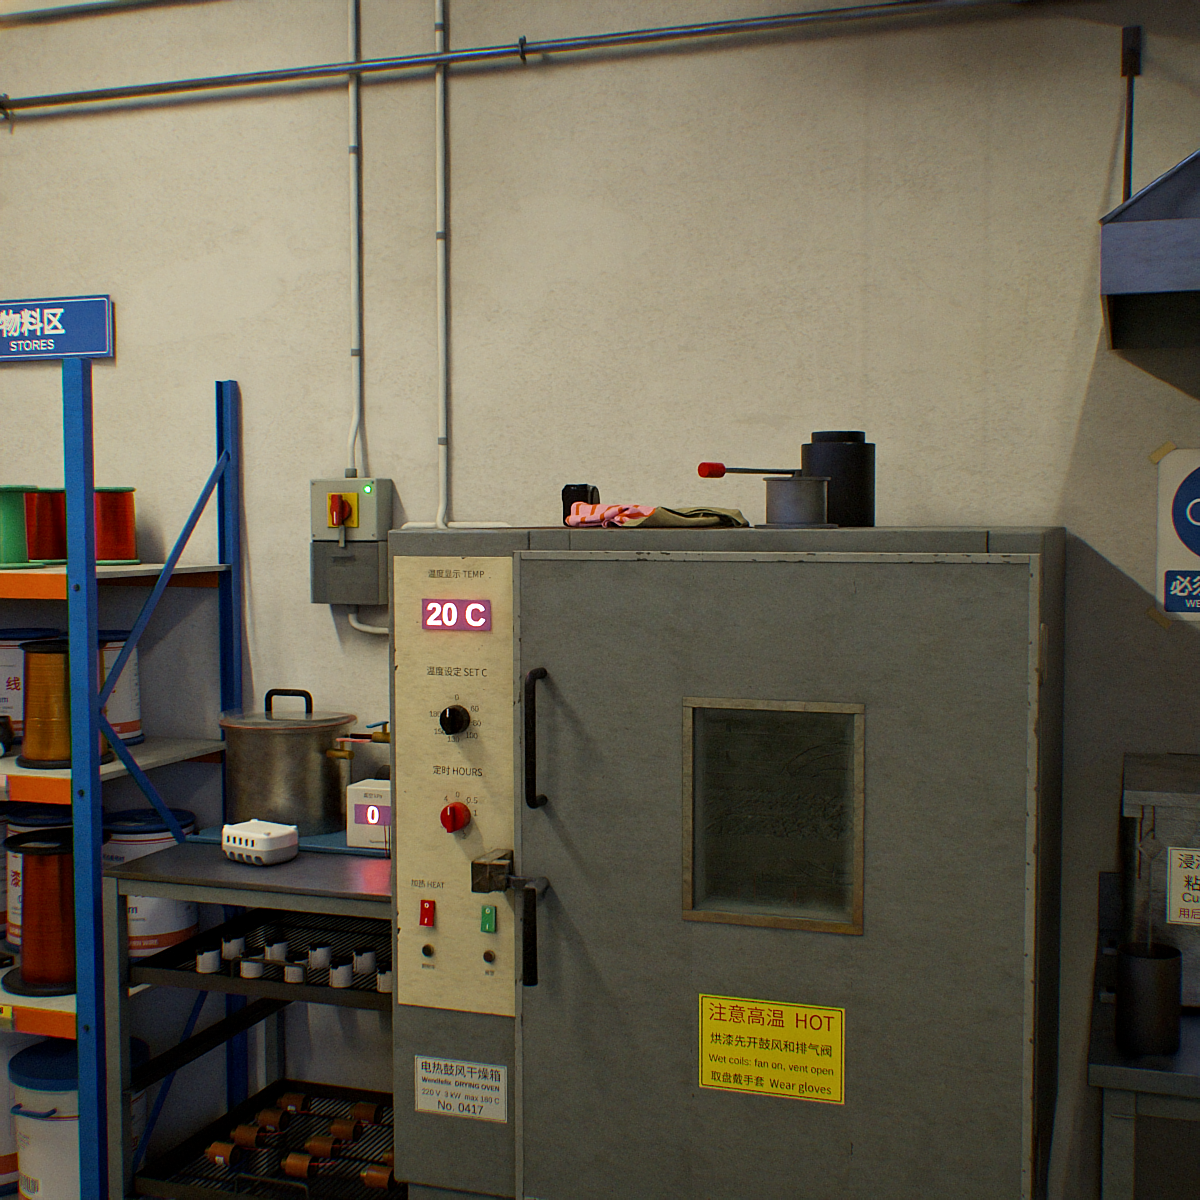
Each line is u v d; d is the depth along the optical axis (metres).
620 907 2.130
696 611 2.072
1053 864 2.381
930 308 2.711
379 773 2.930
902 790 1.994
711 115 2.820
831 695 2.018
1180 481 2.589
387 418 3.067
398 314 3.047
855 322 2.755
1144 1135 2.668
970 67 2.667
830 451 2.528
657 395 2.882
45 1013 2.796
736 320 2.826
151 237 3.223
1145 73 2.576
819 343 2.778
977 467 2.699
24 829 3.144
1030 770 1.939
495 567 2.234
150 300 3.232
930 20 2.684
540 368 2.956
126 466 3.273
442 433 3.009
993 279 2.673
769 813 2.142
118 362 3.266
